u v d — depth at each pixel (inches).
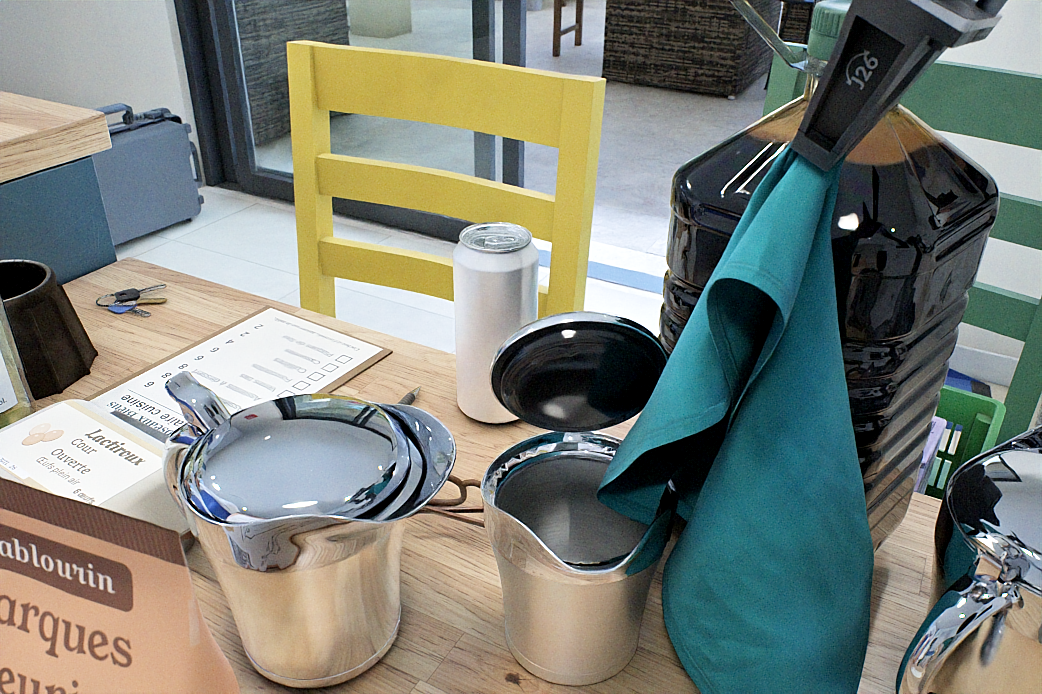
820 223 14.48
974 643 16.89
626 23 183.11
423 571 22.63
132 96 129.12
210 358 31.42
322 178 44.11
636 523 20.12
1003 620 15.90
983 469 17.57
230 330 33.21
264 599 17.45
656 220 122.40
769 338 14.93
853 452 16.73
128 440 22.74
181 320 34.12
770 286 13.32
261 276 105.21
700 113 170.81
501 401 19.02
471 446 27.31
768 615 16.89
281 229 117.81
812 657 17.50
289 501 16.43
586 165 37.22
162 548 11.79
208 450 17.78
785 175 14.34
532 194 39.44
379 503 17.26
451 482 23.73
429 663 20.12
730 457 16.05
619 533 20.73
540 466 20.43
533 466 20.33
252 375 30.47
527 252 25.69
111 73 129.12
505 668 20.02
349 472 17.07
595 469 20.57
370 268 45.10
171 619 12.29
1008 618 15.80
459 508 23.22
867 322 16.87
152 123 112.53
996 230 40.63
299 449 17.39
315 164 43.79
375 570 18.11
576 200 38.00
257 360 31.34
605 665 19.45
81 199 36.69
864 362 17.34
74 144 35.77
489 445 27.36
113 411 27.94
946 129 40.96
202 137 127.80
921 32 11.49
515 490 20.06
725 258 15.12
